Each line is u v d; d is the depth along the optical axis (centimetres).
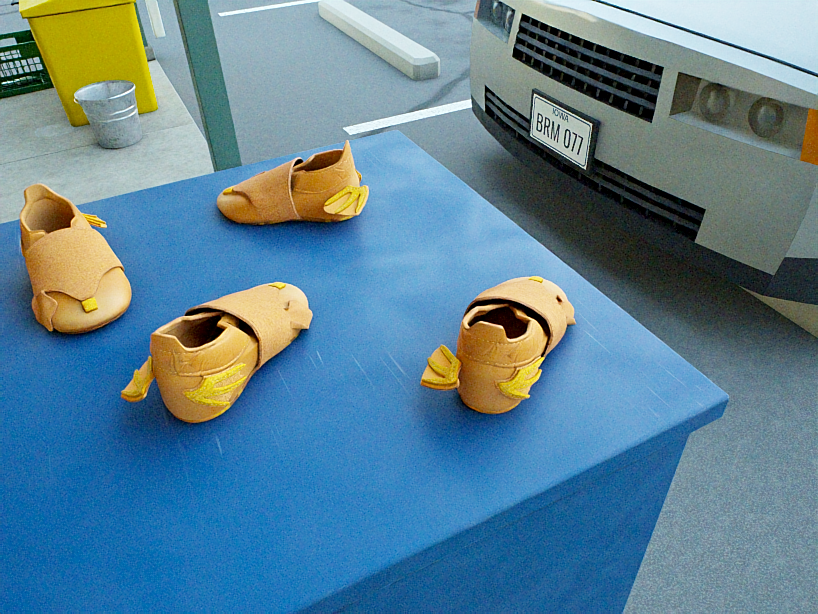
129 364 41.3
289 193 52.5
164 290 47.6
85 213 57.3
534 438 35.6
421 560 31.1
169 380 35.1
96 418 37.7
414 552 30.5
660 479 42.2
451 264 49.2
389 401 38.1
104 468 34.8
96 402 38.7
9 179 287.8
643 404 37.3
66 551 30.8
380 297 46.2
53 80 318.0
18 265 50.9
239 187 55.4
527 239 51.6
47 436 36.7
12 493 33.6
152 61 419.7
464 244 51.3
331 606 29.5
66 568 30.1
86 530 31.7
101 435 36.6
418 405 37.8
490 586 39.0
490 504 32.3
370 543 30.8
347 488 33.3
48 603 28.8
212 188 60.3
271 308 41.0
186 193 59.7
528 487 33.0
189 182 61.4
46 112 352.9
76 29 308.5
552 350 41.2
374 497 32.8
